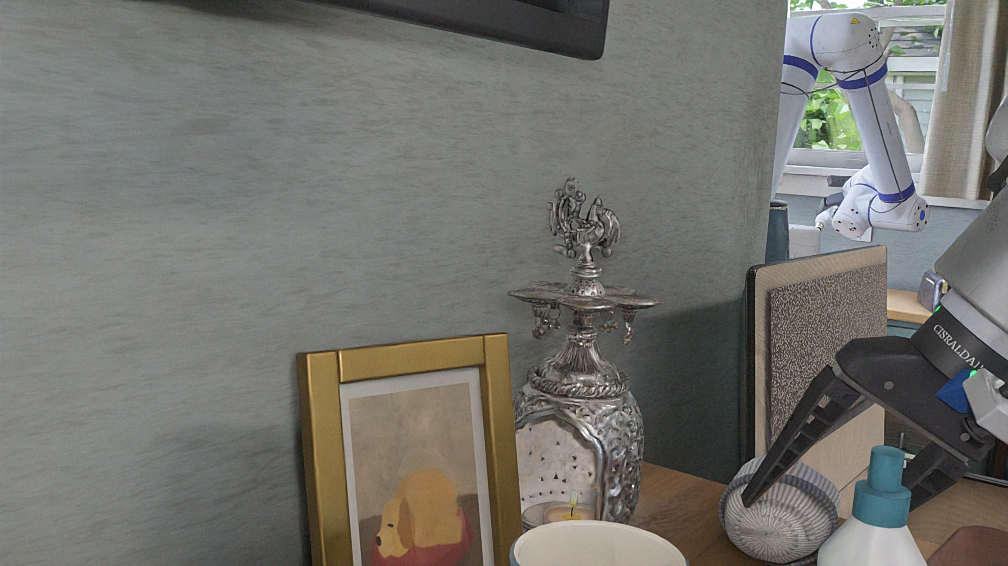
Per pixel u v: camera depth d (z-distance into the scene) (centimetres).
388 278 60.4
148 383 47.1
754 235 110.0
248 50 49.1
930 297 256.2
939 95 277.0
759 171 108.6
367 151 57.3
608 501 54.9
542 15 42.9
